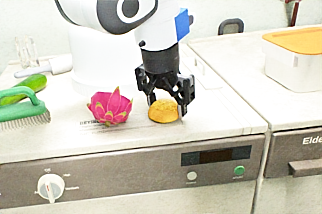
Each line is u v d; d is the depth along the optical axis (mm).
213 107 697
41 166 631
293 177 652
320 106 651
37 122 707
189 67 913
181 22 539
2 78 1026
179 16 529
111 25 461
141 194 696
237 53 997
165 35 532
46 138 655
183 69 923
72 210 710
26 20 1153
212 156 641
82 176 651
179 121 658
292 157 656
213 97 740
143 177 662
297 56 662
